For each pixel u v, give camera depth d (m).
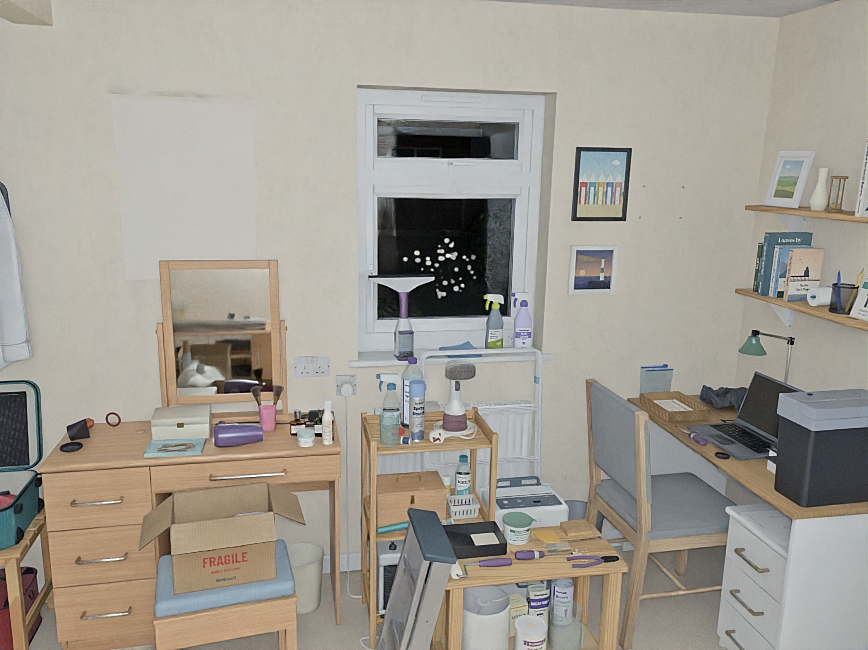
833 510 2.229
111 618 2.599
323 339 2.941
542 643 2.382
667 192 3.101
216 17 2.601
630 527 2.715
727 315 3.294
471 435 2.678
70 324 2.733
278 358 2.846
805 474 2.209
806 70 2.886
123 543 2.546
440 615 2.509
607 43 2.906
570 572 2.297
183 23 2.585
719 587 2.755
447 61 2.796
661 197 3.101
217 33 2.613
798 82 2.930
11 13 2.302
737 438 2.741
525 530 2.438
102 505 2.502
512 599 2.539
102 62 2.561
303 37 2.673
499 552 2.373
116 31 2.549
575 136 2.964
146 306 2.773
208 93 2.651
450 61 2.798
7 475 2.713
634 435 2.558
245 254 2.803
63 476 2.453
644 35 2.929
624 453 2.654
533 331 3.252
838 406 2.178
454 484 3.115
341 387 2.977
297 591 2.837
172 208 2.713
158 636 2.183
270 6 2.628
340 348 2.963
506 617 2.374
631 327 3.210
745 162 3.143
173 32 2.584
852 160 2.667
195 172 2.701
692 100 3.031
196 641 2.223
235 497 2.430
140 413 2.859
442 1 2.744
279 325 2.818
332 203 2.827
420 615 2.210
